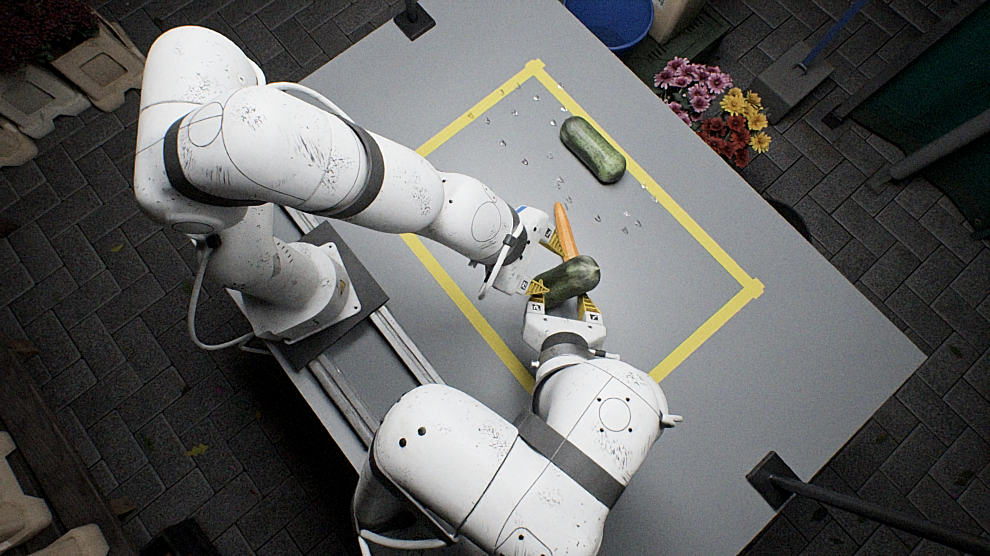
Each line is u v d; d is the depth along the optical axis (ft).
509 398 2.665
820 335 2.744
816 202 6.032
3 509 3.847
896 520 1.710
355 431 2.625
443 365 2.709
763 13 6.682
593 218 2.915
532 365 2.071
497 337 2.745
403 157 1.386
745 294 2.801
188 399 5.465
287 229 2.903
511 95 3.118
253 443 5.346
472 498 1.069
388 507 1.392
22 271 5.821
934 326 5.643
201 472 5.292
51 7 4.888
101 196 6.056
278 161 1.095
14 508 3.920
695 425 2.629
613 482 1.086
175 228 1.278
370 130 3.060
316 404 2.669
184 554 4.691
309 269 2.317
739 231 2.894
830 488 5.224
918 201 6.013
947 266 5.814
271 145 1.074
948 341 5.599
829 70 5.935
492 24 3.247
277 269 1.990
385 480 1.160
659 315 2.774
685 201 2.940
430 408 1.138
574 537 1.051
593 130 2.886
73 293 5.765
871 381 2.683
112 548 4.031
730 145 4.282
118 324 5.665
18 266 5.835
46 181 6.121
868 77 6.447
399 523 1.495
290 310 2.407
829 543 5.098
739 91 4.317
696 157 3.010
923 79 5.224
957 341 5.599
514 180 2.976
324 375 2.602
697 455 2.592
